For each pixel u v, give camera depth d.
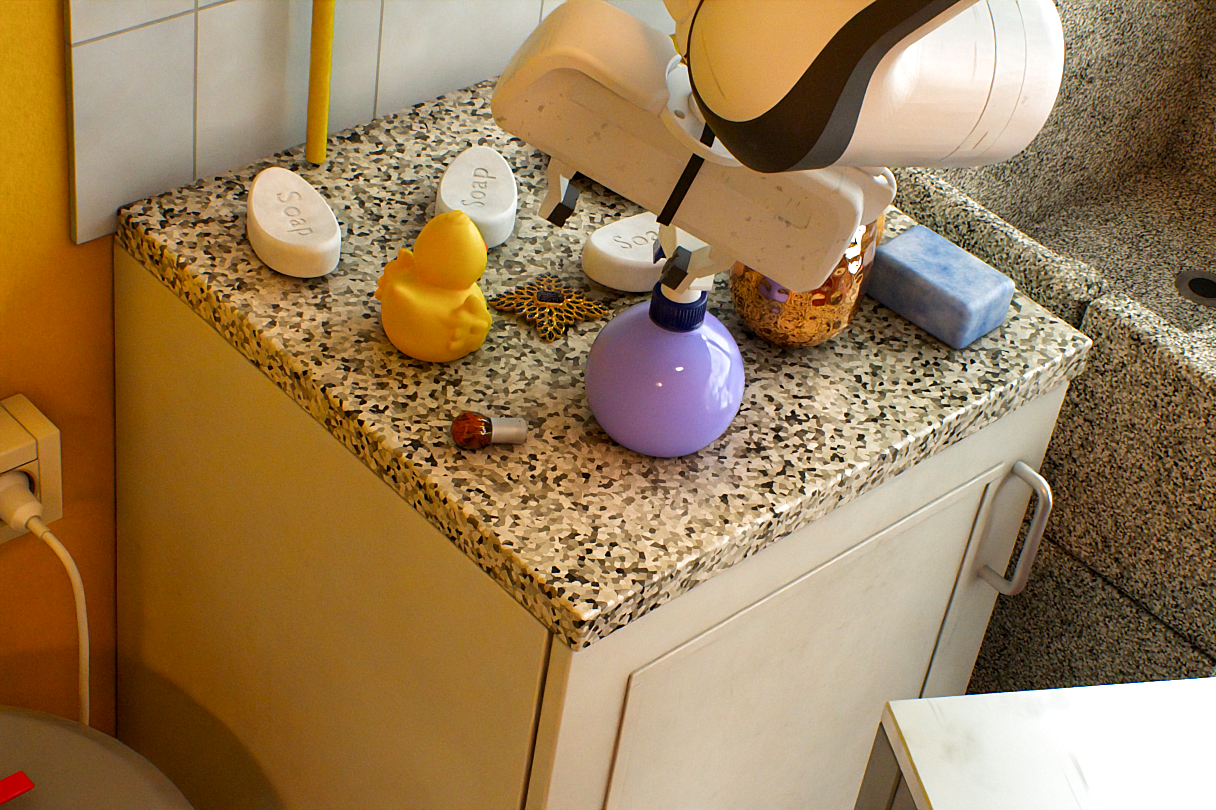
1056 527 1.738
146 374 1.570
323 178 1.569
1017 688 1.836
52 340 1.551
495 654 1.364
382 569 1.427
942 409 1.467
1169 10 2.286
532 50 1.165
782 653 1.502
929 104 0.995
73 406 1.600
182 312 1.498
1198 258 2.348
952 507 1.557
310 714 1.575
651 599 1.323
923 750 1.247
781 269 1.222
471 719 1.413
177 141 1.515
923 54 0.983
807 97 0.960
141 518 1.661
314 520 1.470
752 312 1.463
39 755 1.489
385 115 1.639
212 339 1.482
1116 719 1.285
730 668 1.461
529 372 1.439
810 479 1.397
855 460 1.417
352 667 1.504
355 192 1.562
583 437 1.398
